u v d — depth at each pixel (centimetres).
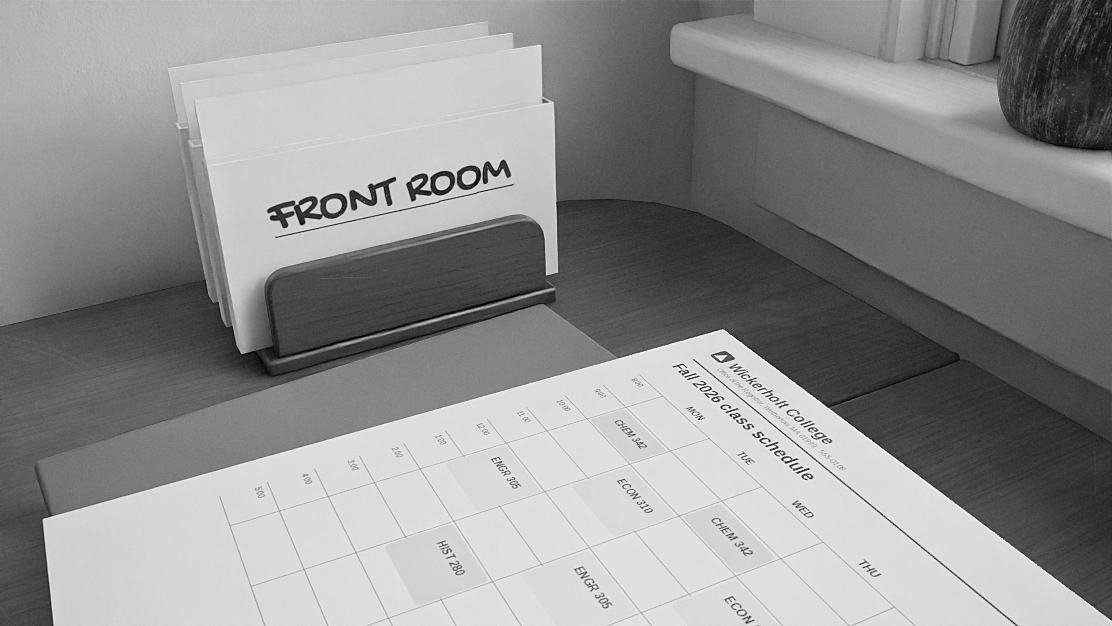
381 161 48.6
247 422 41.4
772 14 59.6
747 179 68.8
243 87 48.2
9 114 52.2
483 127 50.4
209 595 32.7
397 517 35.9
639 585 32.7
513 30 63.4
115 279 58.1
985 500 39.6
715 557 33.7
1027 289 49.0
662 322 52.5
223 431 40.9
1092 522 38.4
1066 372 50.1
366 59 50.4
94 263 57.2
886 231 56.3
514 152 51.7
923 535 34.4
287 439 40.3
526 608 31.9
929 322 57.4
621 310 53.7
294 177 46.9
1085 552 37.0
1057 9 39.3
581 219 64.2
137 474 38.6
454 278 51.4
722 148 70.4
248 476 38.1
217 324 53.5
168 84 55.3
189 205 58.4
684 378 43.2
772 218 67.5
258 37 56.5
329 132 47.8
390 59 51.0
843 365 48.4
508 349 45.9
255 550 34.6
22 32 51.0
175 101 49.9
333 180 47.9
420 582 33.0
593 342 46.3
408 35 54.1
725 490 36.7
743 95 67.0
